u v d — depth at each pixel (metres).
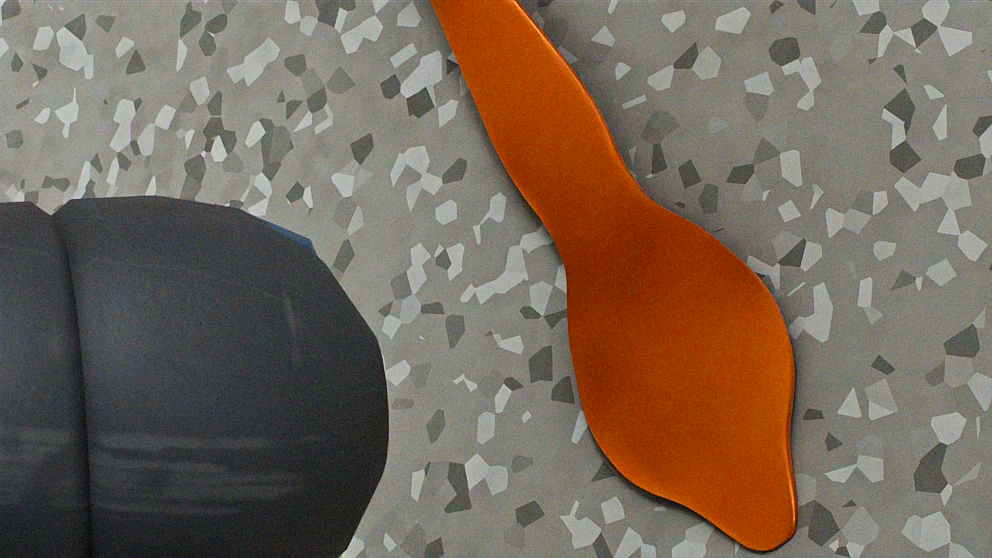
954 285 0.170
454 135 0.200
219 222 0.105
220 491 0.099
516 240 0.194
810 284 0.177
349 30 0.210
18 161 0.232
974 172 0.171
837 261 0.176
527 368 0.190
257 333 0.101
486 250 0.196
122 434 0.098
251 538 0.101
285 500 0.101
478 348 0.194
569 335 0.186
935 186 0.173
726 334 0.178
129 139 0.224
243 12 0.219
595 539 0.183
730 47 0.186
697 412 0.178
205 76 0.220
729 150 0.184
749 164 0.182
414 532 0.193
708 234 0.181
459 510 0.191
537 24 0.193
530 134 0.192
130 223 0.103
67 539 0.098
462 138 0.200
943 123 0.173
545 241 0.192
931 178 0.173
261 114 0.214
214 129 0.217
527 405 0.190
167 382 0.099
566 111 0.190
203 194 0.216
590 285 0.186
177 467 0.099
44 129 0.231
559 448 0.187
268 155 0.213
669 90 0.188
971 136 0.172
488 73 0.195
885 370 0.172
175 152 0.220
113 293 0.100
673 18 0.190
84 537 0.099
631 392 0.182
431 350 0.197
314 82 0.211
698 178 0.185
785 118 0.181
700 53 0.187
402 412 0.197
